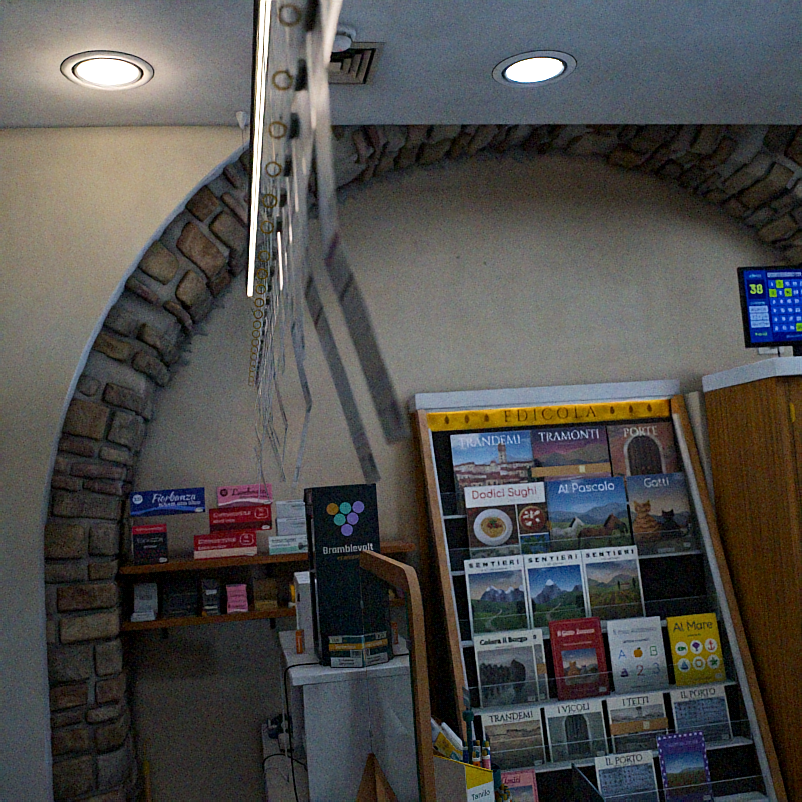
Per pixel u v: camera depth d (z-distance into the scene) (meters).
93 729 3.049
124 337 3.183
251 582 3.573
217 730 3.497
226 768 3.489
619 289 3.940
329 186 0.659
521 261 3.881
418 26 2.589
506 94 3.094
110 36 2.516
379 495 3.686
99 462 3.142
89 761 3.013
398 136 3.435
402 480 3.707
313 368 3.694
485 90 3.050
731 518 3.473
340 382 0.892
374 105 3.108
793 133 3.655
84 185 3.087
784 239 3.986
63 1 2.321
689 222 4.024
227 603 3.291
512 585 3.393
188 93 2.910
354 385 3.714
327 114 0.648
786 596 3.141
